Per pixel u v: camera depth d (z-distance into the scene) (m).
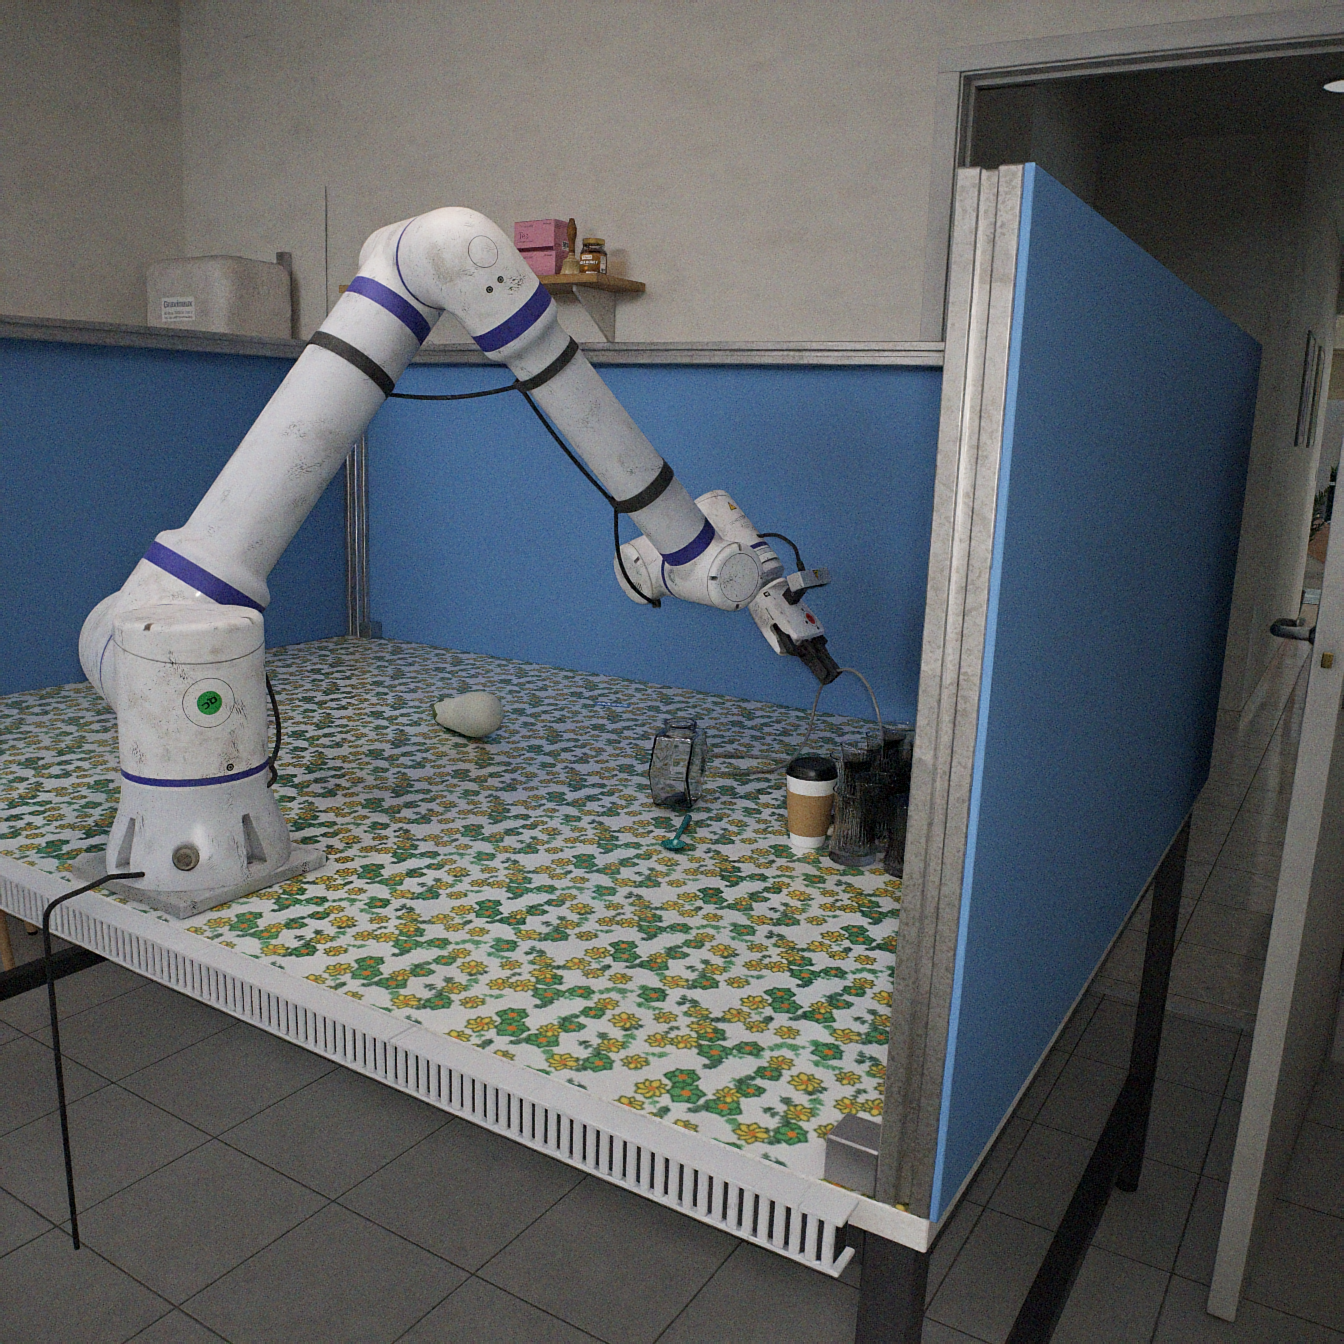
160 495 2.334
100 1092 2.175
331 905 1.268
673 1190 0.864
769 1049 1.007
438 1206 1.904
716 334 2.969
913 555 2.081
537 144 3.163
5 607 2.094
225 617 1.270
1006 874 0.811
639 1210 1.915
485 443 2.551
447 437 2.605
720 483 2.263
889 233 2.696
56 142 3.543
